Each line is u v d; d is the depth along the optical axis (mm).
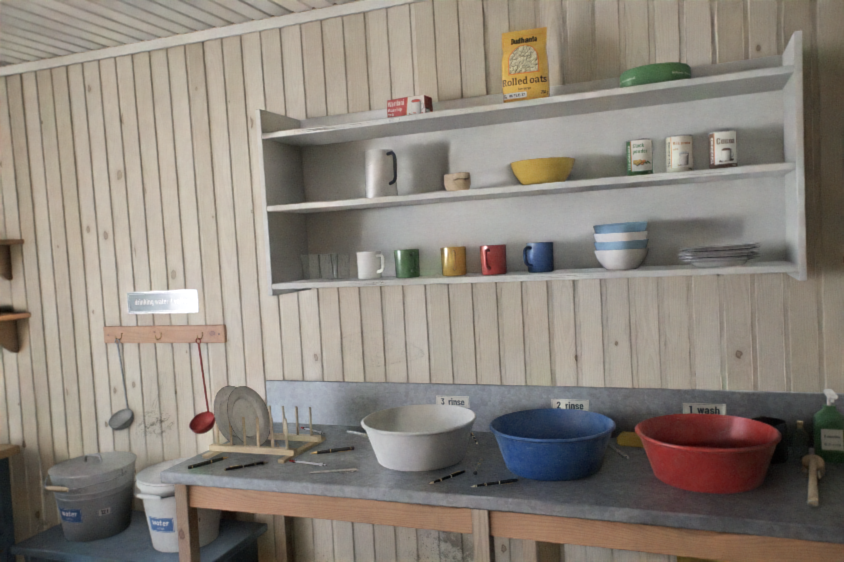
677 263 2155
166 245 2855
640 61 2162
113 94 2886
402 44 2430
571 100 1987
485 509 1803
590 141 2220
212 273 2777
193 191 2782
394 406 2520
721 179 2037
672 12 2121
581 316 2278
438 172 2406
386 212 2485
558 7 2237
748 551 1620
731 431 1964
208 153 2744
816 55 2004
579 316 2287
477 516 1837
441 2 2371
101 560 2544
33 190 3084
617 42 2181
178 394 2886
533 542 2324
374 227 2505
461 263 2248
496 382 2395
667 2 2124
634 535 1708
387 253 2494
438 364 2466
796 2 2007
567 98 1990
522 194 2199
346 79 2519
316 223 2587
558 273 2047
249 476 2072
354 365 2583
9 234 3143
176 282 2842
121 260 2933
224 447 2301
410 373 2514
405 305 2502
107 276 2965
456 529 1871
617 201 2204
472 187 2367
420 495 1863
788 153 1942
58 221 3038
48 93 3006
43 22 2549
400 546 2568
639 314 2214
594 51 2214
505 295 2363
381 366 2545
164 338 2860
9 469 3072
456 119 2184
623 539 1718
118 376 2982
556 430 2144
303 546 2715
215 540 2628
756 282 2091
